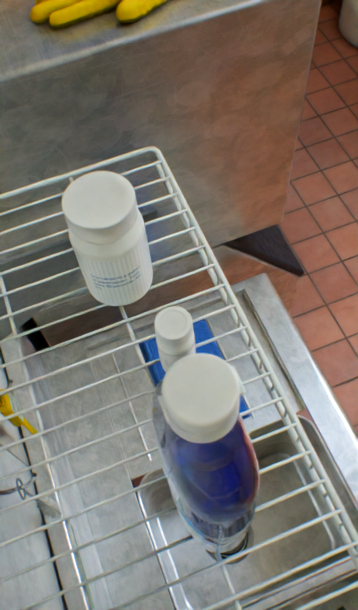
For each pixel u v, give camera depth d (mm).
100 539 415
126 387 1151
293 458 435
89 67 704
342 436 1061
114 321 1260
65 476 945
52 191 857
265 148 960
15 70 676
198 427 223
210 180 976
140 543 990
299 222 2414
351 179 2514
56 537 794
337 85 2810
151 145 855
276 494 1261
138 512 1015
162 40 711
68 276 607
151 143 851
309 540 1212
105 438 451
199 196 1002
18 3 740
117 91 750
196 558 1207
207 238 1123
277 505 1250
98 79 723
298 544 1209
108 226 410
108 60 706
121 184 428
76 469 1058
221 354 1165
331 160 2574
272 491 1265
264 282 1233
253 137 926
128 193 423
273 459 1299
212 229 1103
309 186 2507
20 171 802
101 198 423
